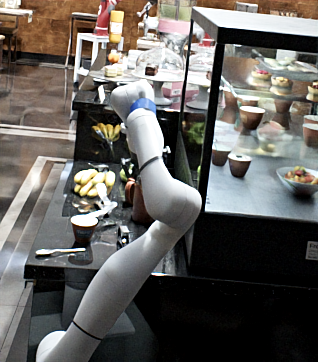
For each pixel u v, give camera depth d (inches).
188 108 101.24
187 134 94.91
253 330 67.23
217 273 66.52
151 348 66.98
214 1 357.67
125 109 59.17
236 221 65.15
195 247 65.38
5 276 113.36
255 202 68.94
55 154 186.72
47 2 353.20
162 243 52.02
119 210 80.51
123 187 89.06
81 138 98.64
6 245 125.27
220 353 67.46
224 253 65.63
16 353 92.24
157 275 64.82
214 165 80.76
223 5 358.29
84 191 83.71
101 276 51.68
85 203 81.60
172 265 67.13
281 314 67.10
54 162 179.26
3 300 105.60
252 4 344.84
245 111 74.71
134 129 56.41
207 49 240.64
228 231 65.28
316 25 80.91
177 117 98.66
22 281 112.25
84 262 65.62
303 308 67.11
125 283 50.93
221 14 81.83
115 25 153.62
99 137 98.76
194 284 65.17
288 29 67.32
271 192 72.87
